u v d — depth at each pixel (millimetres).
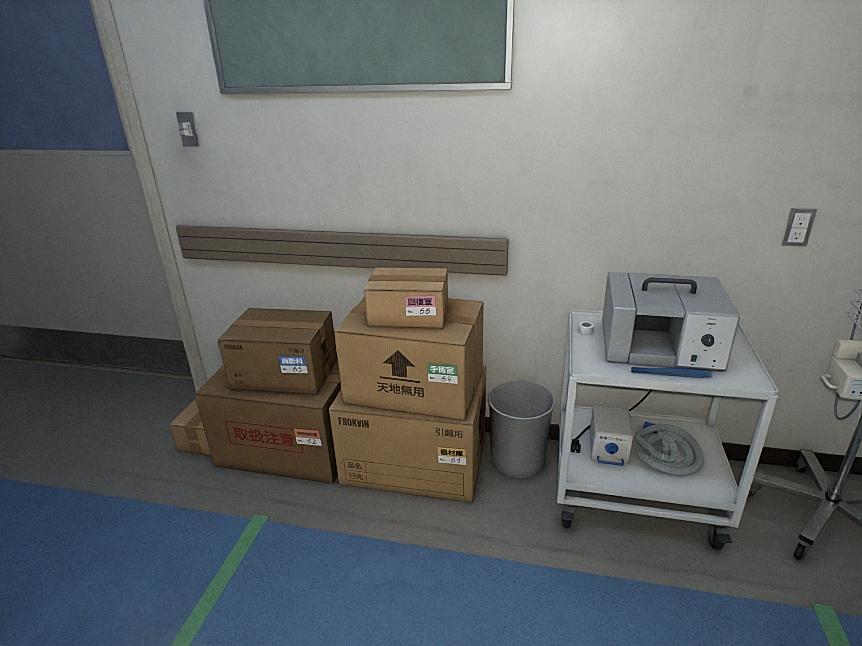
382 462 2062
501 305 2134
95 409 2669
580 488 1839
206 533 1970
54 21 2219
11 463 2342
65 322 2926
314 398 2060
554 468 2206
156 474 2253
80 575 1832
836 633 1573
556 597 1703
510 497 2077
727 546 1850
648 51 1653
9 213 2679
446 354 1807
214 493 2147
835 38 1541
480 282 2110
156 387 2822
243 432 2153
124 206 2516
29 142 2493
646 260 1934
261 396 2084
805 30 1548
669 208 1840
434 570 1803
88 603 1739
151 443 2428
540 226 1962
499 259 2020
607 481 1856
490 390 2322
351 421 2003
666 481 1847
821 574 1746
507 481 2151
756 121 1672
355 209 2088
